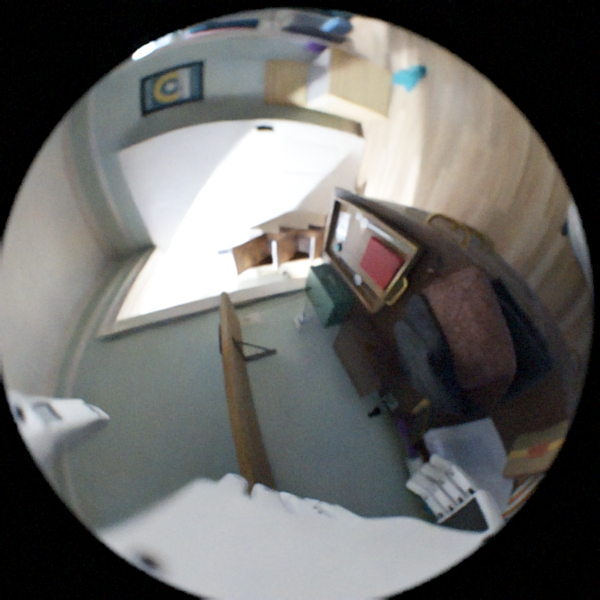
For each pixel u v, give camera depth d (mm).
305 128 746
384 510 212
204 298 708
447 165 461
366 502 241
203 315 659
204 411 405
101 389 354
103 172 458
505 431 80
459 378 140
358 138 853
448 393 155
